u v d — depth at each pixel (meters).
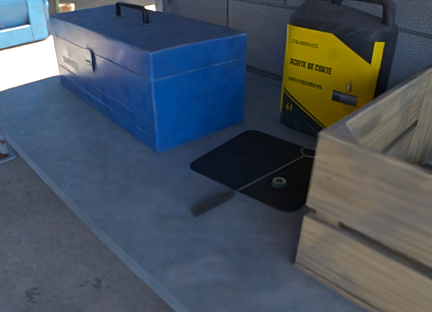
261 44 1.044
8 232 0.788
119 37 0.675
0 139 1.014
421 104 0.576
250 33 1.056
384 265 0.364
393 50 0.640
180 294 0.430
